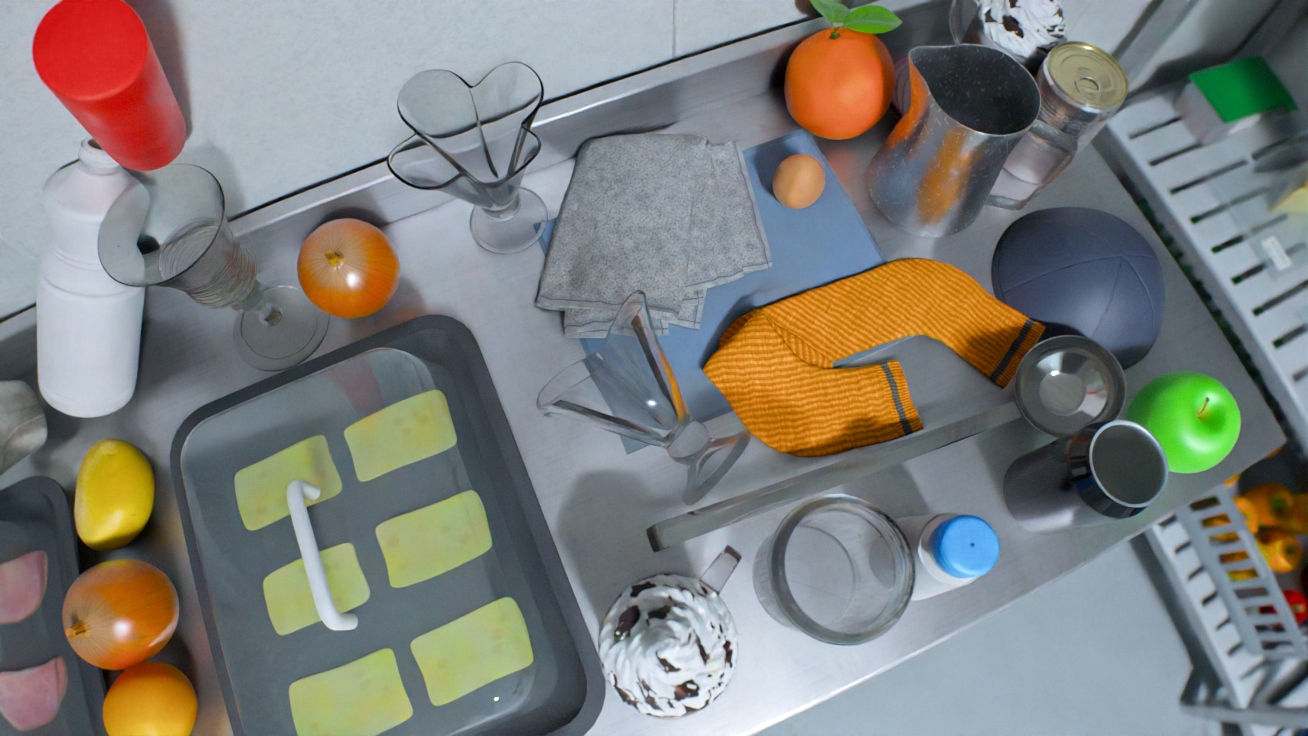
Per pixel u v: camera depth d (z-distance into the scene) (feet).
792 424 1.751
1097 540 1.675
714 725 1.546
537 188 2.022
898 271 1.898
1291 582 3.711
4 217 1.460
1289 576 3.724
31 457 1.752
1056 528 1.562
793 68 1.897
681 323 1.851
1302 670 4.125
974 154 1.634
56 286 1.427
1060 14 1.806
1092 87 1.723
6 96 1.208
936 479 1.732
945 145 1.649
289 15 1.382
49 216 1.354
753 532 1.690
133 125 1.108
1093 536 1.679
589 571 1.661
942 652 4.252
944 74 1.746
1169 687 4.138
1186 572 3.769
